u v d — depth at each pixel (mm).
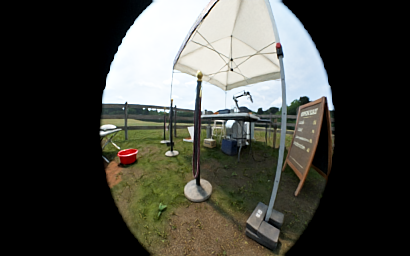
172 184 815
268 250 261
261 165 1346
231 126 2418
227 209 598
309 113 669
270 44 1322
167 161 1315
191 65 2527
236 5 921
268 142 3241
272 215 403
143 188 627
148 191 619
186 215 512
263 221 381
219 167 1306
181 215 502
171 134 1614
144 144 2005
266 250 266
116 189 428
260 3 703
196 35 1468
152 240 266
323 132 500
